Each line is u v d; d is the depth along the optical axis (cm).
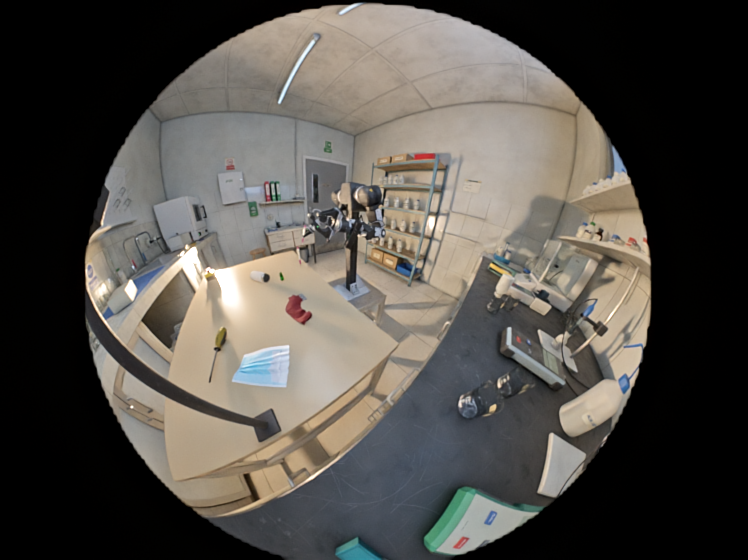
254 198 163.1
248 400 22.7
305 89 73.0
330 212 44.5
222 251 162.3
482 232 133.8
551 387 12.4
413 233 188.2
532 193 75.8
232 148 101.3
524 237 98.5
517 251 109.1
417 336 129.4
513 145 66.6
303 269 84.2
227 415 10.9
